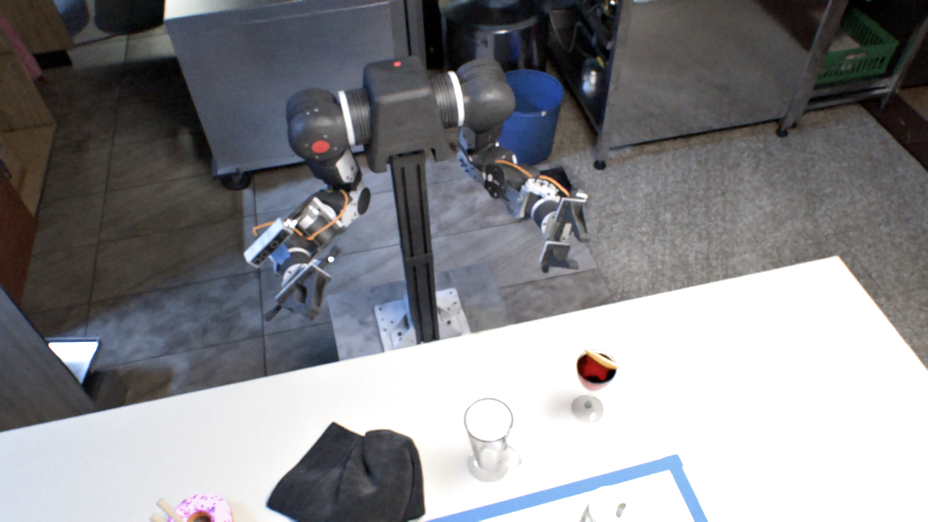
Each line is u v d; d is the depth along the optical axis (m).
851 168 2.888
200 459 1.220
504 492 1.170
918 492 1.152
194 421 1.269
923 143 2.983
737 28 2.557
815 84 2.984
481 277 1.927
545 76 2.880
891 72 3.070
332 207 1.360
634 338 1.367
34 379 1.757
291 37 2.400
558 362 1.335
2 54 2.750
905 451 1.200
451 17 2.862
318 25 2.392
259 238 1.198
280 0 2.312
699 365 1.324
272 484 1.188
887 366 1.312
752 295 1.430
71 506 1.169
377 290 1.905
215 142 2.632
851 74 2.991
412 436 1.241
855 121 3.088
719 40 2.579
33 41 3.384
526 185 1.326
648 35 2.490
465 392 1.297
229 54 2.391
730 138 3.031
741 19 2.532
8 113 2.940
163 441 1.244
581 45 3.236
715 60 2.643
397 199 1.402
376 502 1.110
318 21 2.381
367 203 1.448
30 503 1.173
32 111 2.960
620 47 2.490
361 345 1.788
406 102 1.196
